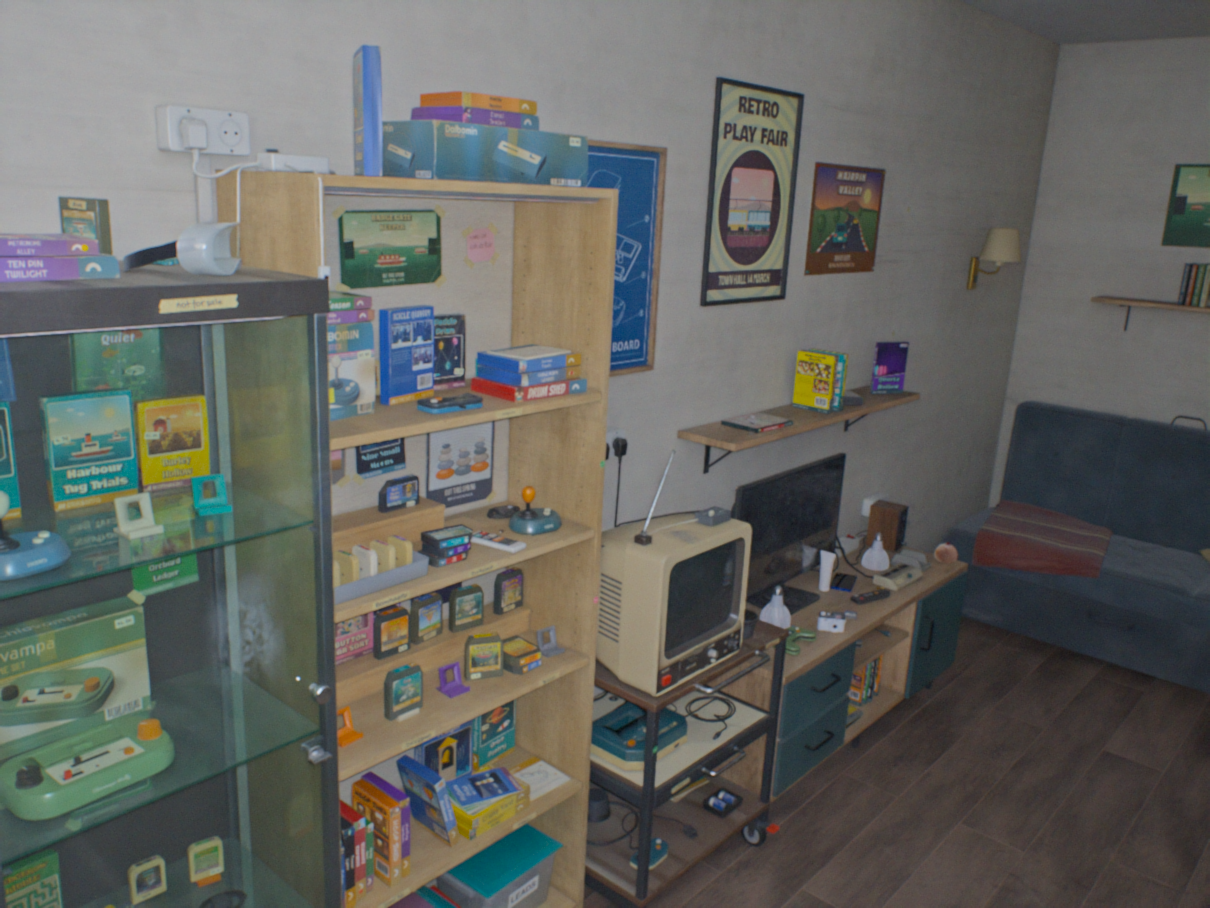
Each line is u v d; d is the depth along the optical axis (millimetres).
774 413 3186
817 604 3239
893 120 3492
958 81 3821
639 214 2562
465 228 2101
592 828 2629
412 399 1932
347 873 1883
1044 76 4478
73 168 1533
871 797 3095
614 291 2551
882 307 3731
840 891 2666
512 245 2212
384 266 1964
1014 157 4408
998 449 5039
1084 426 4550
